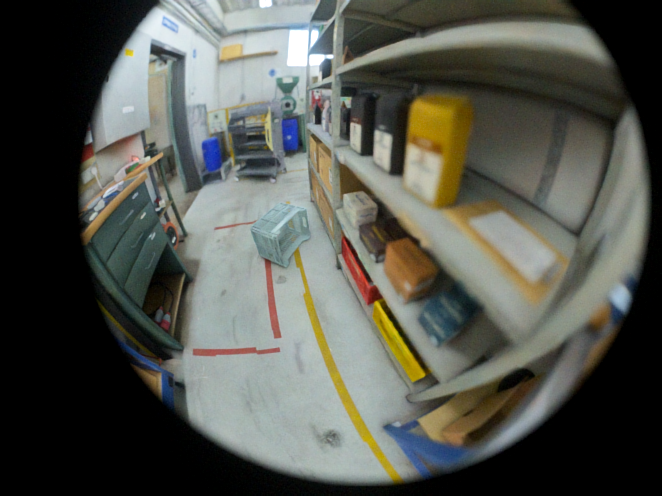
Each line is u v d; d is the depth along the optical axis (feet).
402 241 2.128
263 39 9.124
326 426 1.350
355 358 2.527
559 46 0.252
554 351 1.082
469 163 2.574
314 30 10.583
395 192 1.706
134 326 0.897
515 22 1.092
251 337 2.547
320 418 1.469
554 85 0.671
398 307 1.886
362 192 3.396
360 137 2.475
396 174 2.036
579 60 0.291
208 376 1.515
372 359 2.520
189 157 6.456
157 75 5.728
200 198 6.687
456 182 1.426
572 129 1.052
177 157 6.106
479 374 0.745
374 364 2.434
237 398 1.391
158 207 3.470
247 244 4.738
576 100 0.767
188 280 3.141
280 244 4.835
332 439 1.142
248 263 4.157
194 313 2.535
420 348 1.442
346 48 3.350
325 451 0.918
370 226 2.754
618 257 0.189
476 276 0.888
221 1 4.858
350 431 1.305
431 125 1.300
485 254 1.033
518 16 0.965
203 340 2.109
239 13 7.005
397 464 0.708
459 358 1.282
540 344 0.432
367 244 2.629
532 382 0.766
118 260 0.957
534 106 1.415
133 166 2.088
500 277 0.861
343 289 3.858
